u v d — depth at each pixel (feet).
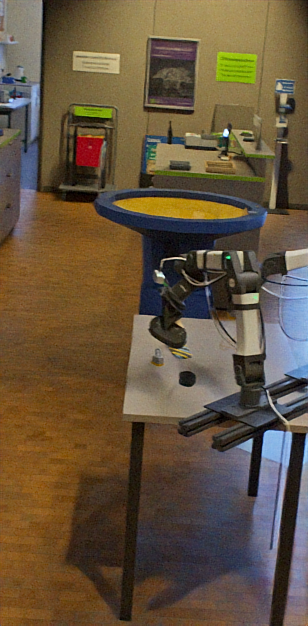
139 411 9.184
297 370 10.185
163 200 18.579
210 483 13.055
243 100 32.942
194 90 32.742
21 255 24.721
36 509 12.030
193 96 32.902
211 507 12.402
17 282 22.194
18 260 24.194
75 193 33.935
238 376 8.931
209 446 14.211
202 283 9.706
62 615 9.932
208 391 9.819
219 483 13.074
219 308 21.152
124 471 13.222
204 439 14.441
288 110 33.034
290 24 32.178
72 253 25.325
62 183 33.095
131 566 9.723
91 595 10.314
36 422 14.610
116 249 26.129
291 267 9.735
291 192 33.892
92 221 29.549
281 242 28.522
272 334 11.834
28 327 19.043
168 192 18.733
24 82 45.769
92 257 25.053
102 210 16.750
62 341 18.363
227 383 10.080
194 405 9.428
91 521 11.838
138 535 11.593
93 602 10.192
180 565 11.013
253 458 12.598
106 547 11.277
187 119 33.148
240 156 23.426
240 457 13.920
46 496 12.375
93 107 33.045
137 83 32.793
